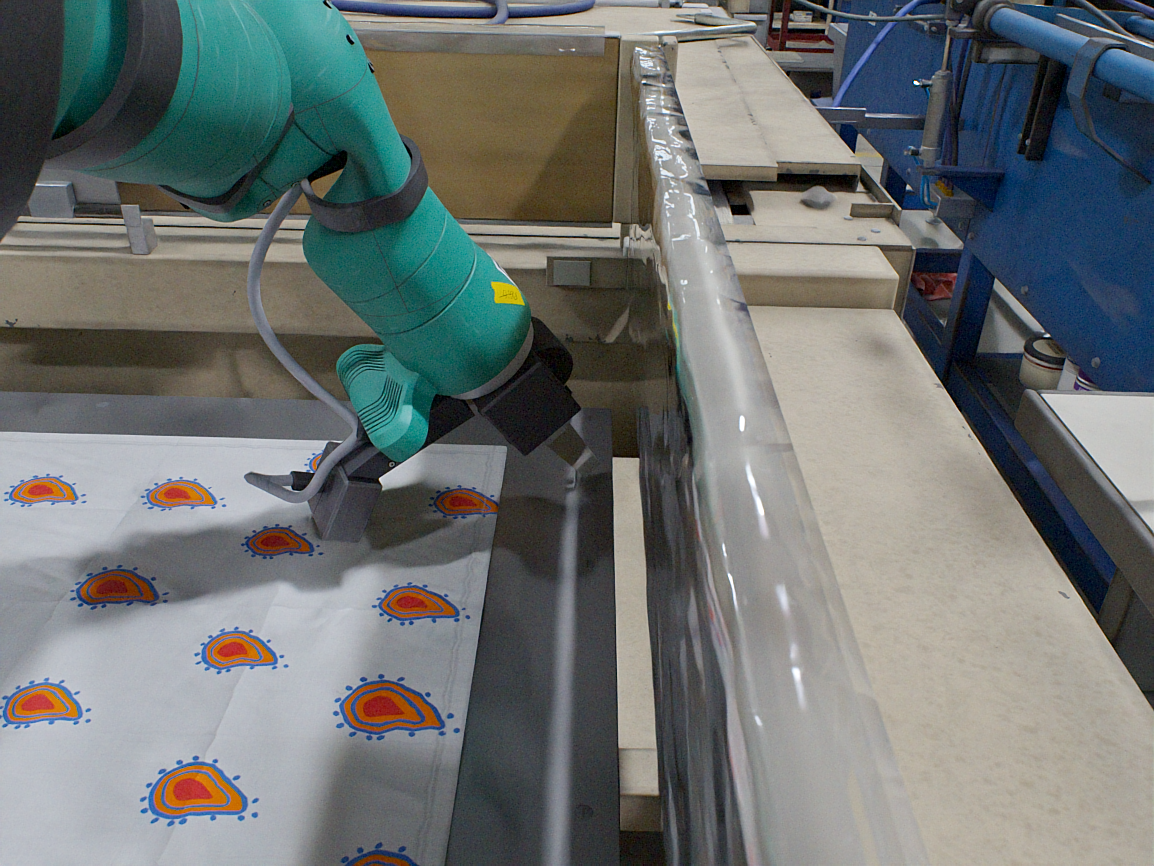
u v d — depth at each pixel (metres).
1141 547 0.697
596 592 0.554
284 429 0.702
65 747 0.449
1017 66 1.777
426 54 0.648
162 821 0.416
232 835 0.411
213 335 0.793
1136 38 1.536
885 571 0.440
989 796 0.335
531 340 0.537
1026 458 1.766
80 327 0.720
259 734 0.458
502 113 0.667
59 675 0.488
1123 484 0.756
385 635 0.518
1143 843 0.320
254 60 0.309
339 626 0.523
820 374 0.608
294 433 0.698
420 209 0.456
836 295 0.697
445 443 0.690
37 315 0.715
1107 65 1.237
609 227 0.706
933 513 0.480
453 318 0.488
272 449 0.677
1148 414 0.855
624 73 0.651
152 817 0.418
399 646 0.511
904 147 2.406
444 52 0.647
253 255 0.505
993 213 1.864
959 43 2.062
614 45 0.643
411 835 0.413
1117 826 0.326
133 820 0.416
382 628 0.522
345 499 0.540
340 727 0.463
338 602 0.538
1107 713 0.369
